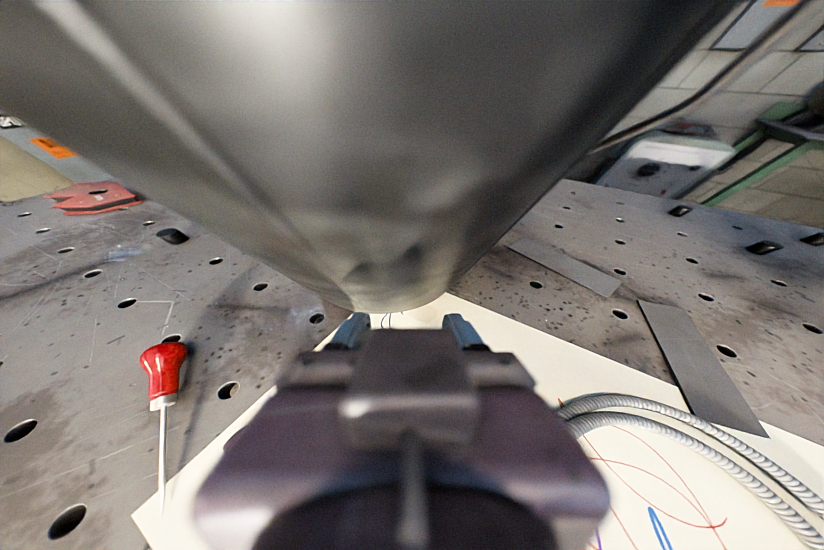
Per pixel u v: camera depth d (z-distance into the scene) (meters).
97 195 0.379
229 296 0.251
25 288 0.249
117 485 0.139
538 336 0.226
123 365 0.192
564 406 0.180
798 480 0.145
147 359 0.174
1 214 0.356
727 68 0.076
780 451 0.163
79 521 0.137
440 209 0.073
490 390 0.070
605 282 0.283
